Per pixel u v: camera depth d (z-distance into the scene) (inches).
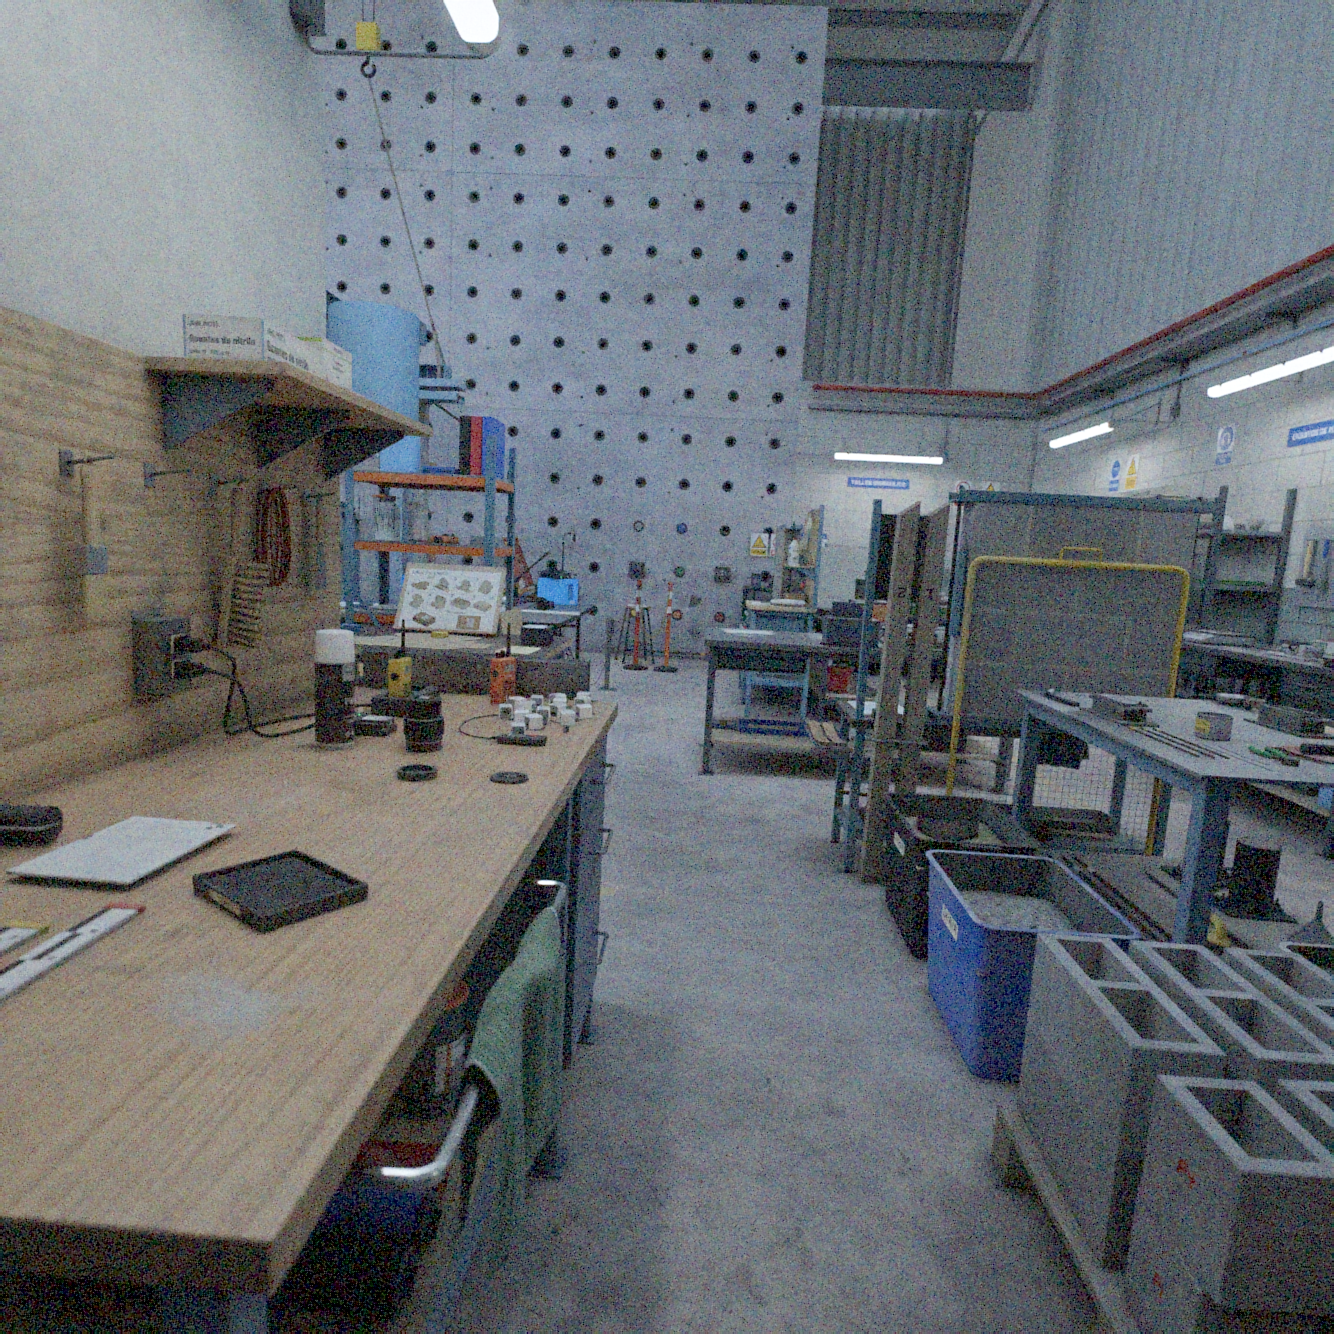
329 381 60.98
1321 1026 54.07
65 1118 20.21
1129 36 306.99
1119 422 266.67
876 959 102.13
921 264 528.09
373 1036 24.19
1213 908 99.68
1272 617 204.72
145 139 51.81
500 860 38.15
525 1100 31.89
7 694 42.07
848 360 537.10
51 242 45.12
